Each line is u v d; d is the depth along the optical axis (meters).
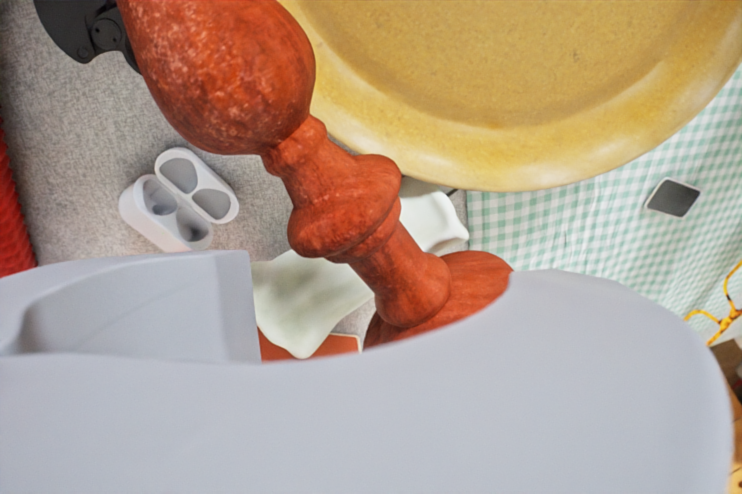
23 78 0.151
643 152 0.170
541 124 0.186
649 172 0.237
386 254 0.140
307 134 0.121
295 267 0.204
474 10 0.152
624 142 0.176
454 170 0.182
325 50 0.160
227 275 0.092
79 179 0.191
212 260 0.084
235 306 0.097
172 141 0.188
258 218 0.226
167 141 0.187
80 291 0.052
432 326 0.151
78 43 0.126
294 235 0.133
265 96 0.102
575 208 0.250
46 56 0.148
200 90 0.096
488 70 0.169
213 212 0.209
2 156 0.145
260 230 0.232
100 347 0.056
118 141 0.182
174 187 0.191
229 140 0.108
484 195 0.232
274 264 0.208
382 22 0.155
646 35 0.156
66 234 0.213
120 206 0.187
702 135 0.222
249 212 0.223
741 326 0.457
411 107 0.179
